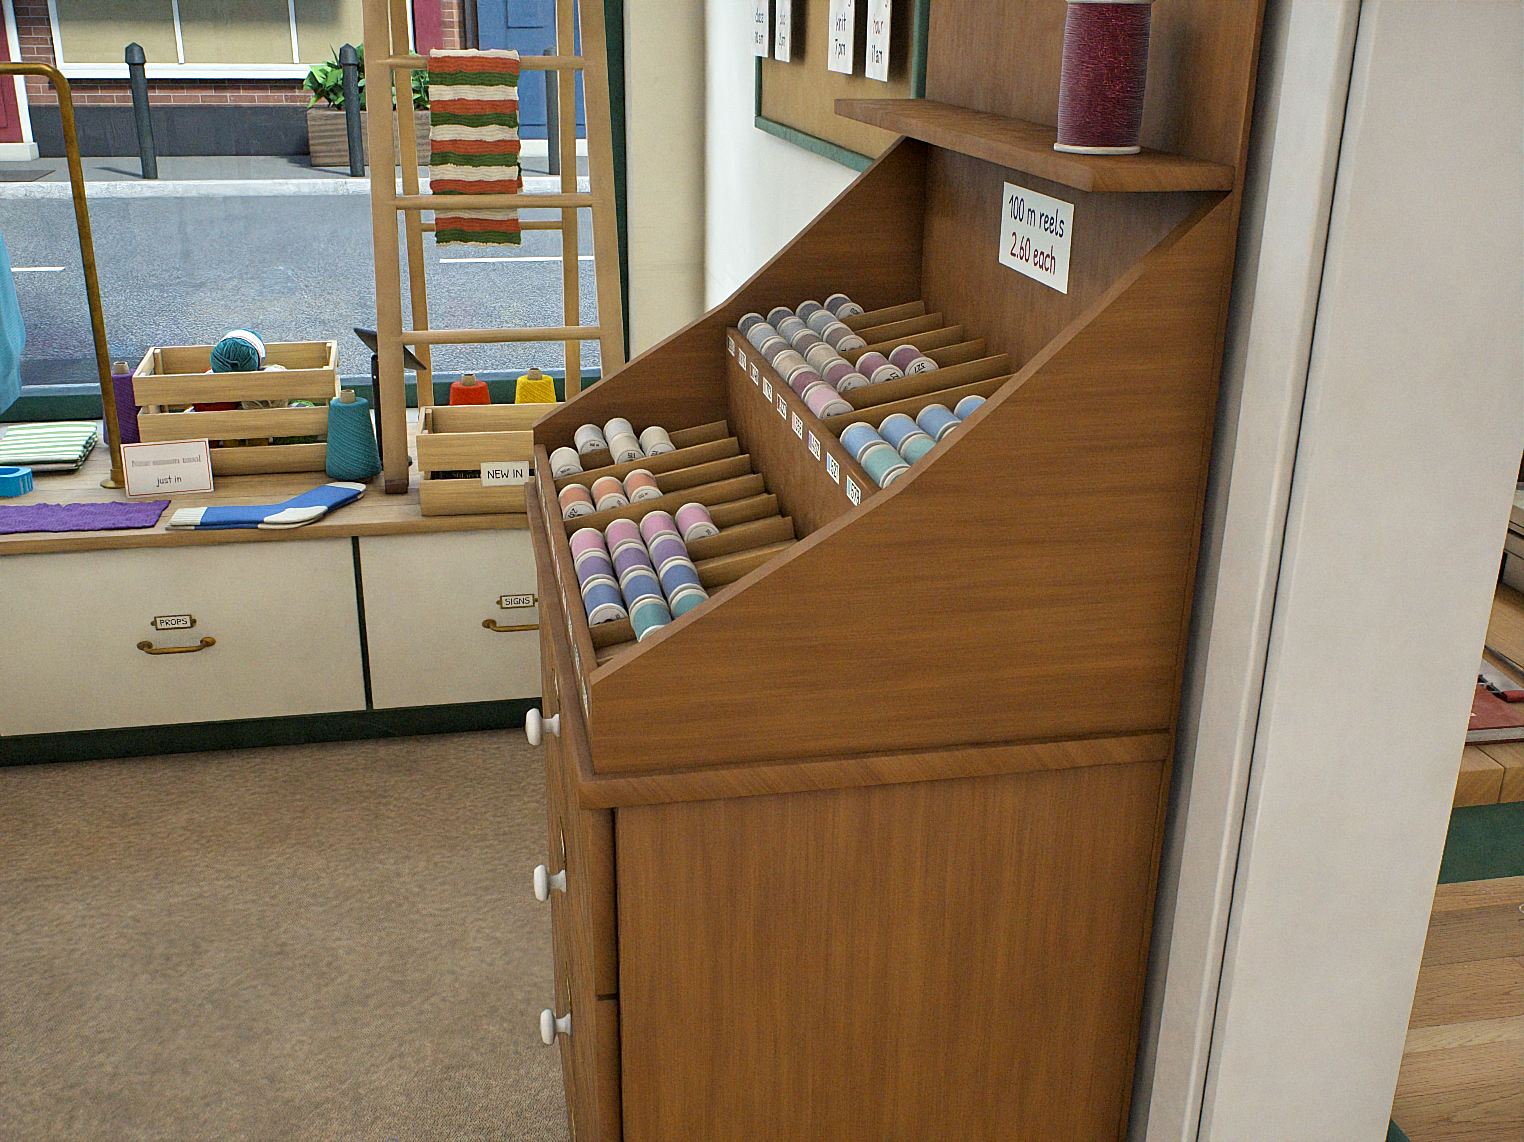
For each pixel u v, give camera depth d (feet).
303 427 9.486
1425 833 3.594
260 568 8.702
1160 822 3.889
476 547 8.905
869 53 5.895
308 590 8.802
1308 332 3.137
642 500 4.764
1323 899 3.606
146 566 8.572
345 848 8.179
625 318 11.189
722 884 3.702
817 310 5.363
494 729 9.519
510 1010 6.892
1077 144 3.530
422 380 10.377
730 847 3.669
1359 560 3.288
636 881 3.653
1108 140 3.504
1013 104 4.572
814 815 3.683
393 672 9.081
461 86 8.921
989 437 3.419
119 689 8.795
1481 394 3.200
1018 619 3.599
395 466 9.286
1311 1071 3.796
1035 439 3.442
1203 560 3.681
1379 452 3.202
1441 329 3.127
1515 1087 6.474
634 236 10.584
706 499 4.788
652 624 3.786
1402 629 3.374
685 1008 3.811
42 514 8.726
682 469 4.975
